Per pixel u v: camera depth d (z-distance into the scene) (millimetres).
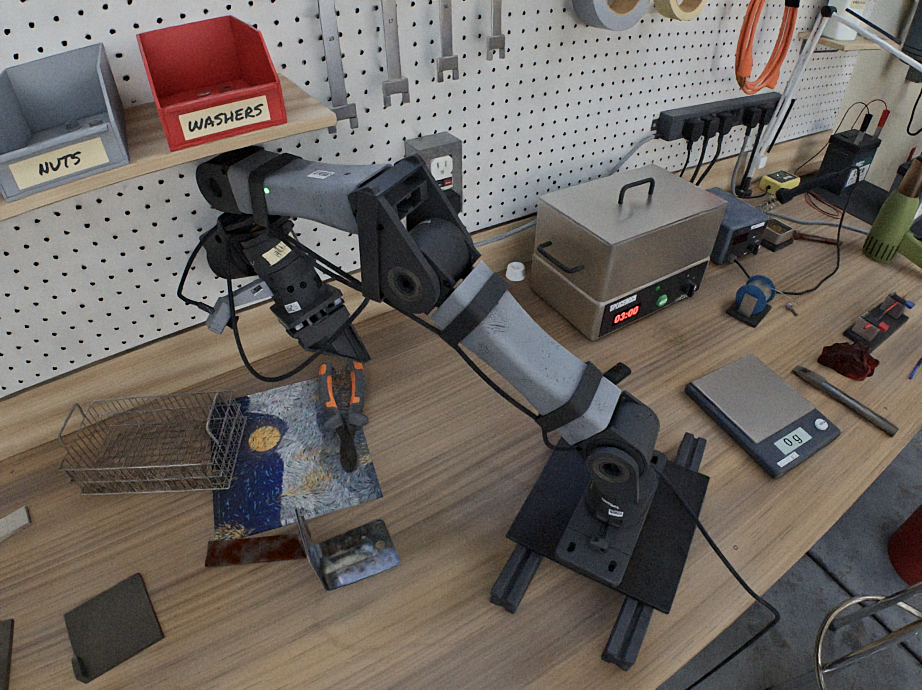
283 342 833
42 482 643
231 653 498
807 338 861
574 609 539
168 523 609
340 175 472
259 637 513
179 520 613
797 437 676
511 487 655
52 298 589
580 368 510
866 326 819
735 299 943
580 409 481
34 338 602
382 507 634
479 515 626
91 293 616
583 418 486
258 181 488
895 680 1177
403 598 549
